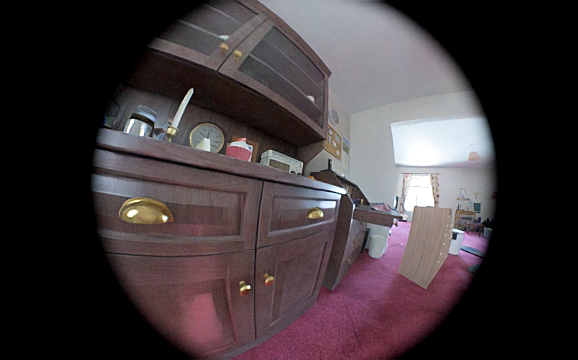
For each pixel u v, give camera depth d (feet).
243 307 0.635
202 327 0.345
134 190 0.249
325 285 2.185
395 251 3.769
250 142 1.738
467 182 4.747
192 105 1.144
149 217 0.268
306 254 1.249
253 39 0.841
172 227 0.394
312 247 1.296
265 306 0.800
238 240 0.672
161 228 0.349
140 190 0.275
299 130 1.959
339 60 2.824
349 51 2.315
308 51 1.671
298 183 0.959
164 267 0.313
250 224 0.736
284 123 1.778
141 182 0.282
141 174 0.272
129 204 0.209
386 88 3.326
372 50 1.950
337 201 1.709
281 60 1.495
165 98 0.810
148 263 0.249
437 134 4.142
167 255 0.342
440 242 1.384
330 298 1.775
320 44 2.309
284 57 1.423
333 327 1.036
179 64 0.466
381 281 2.093
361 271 2.730
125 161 0.200
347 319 1.166
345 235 2.168
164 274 0.301
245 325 0.609
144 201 0.276
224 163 0.545
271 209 0.865
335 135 4.625
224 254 0.595
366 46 1.893
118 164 0.172
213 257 0.540
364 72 3.010
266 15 0.802
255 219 0.764
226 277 0.589
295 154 2.794
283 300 0.987
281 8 1.099
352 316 1.214
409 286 1.558
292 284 1.083
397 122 3.922
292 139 2.389
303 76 1.872
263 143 2.154
